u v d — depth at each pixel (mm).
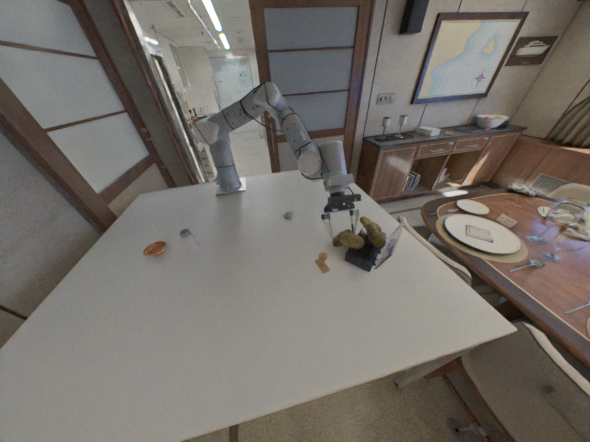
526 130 2366
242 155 4611
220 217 986
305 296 601
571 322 615
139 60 1383
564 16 1856
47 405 422
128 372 465
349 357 463
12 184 731
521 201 1175
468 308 540
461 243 920
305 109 1856
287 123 842
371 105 1999
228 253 773
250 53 4557
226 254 769
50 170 848
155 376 455
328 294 602
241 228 901
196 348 499
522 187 1237
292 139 844
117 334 540
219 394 422
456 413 960
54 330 559
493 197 1229
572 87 1966
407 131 2278
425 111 2169
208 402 412
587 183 1868
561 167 2016
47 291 783
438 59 1844
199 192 1232
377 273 653
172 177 1972
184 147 1876
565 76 1996
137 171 1439
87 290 667
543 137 2234
